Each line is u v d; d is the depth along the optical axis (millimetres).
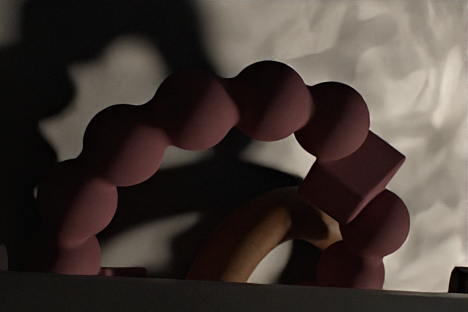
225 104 174
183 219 214
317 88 184
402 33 222
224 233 202
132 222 207
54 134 187
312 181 195
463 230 266
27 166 188
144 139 173
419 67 229
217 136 175
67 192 177
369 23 215
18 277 110
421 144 242
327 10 208
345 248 211
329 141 182
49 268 184
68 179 177
